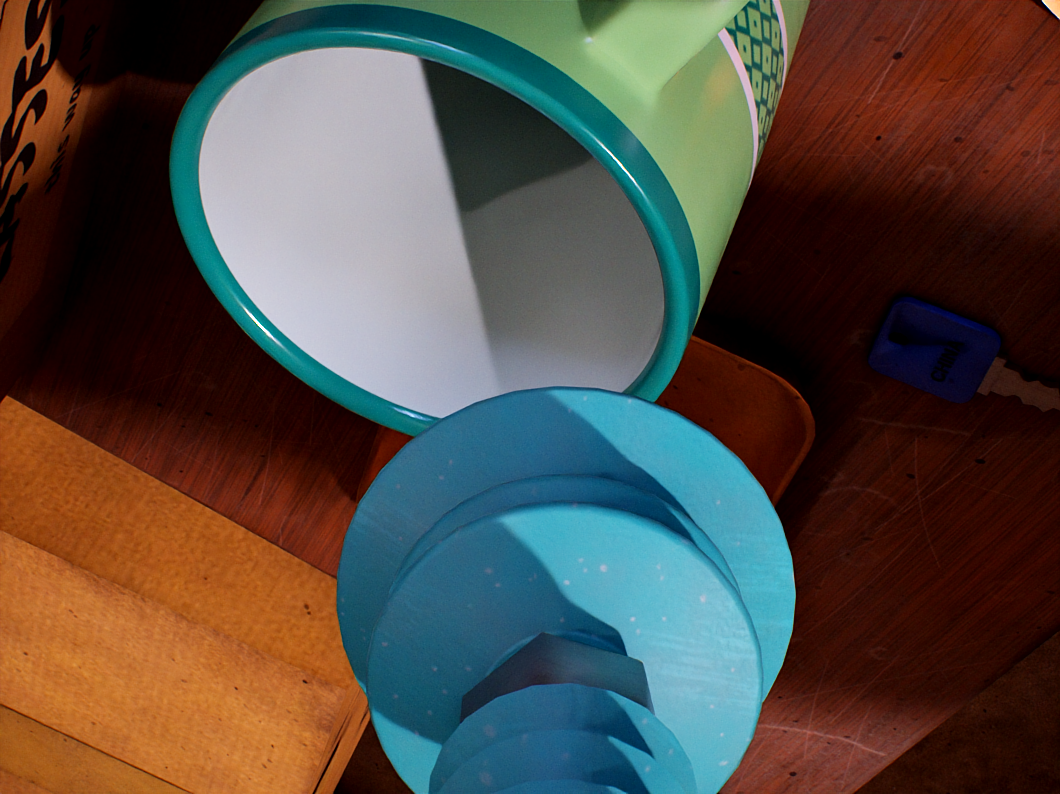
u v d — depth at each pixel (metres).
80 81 0.459
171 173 0.355
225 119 0.357
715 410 0.512
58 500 0.717
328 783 0.900
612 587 0.139
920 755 1.914
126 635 0.724
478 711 0.127
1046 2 0.396
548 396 0.150
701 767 0.145
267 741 0.742
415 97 0.414
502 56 0.316
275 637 0.706
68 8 0.419
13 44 0.394
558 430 0.150
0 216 0.453
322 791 0.880
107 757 0.790
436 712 0.143
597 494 0.145
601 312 0.386
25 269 0.503
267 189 0.379
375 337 0.388
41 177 0.470
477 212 0.410
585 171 0.418
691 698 0.142
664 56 0.323
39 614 0.735
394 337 0.389
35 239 0.496
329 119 0.394
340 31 0.320
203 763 0.769
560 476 0.145
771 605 0.154
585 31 0.325
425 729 0.143
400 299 0.394
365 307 0.390
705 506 0.151
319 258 0.388
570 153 0.422
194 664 0.722
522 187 0.415
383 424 0.382
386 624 0.142
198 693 0.735
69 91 0.454
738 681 0.143
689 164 0.334
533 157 0.420
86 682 0.757
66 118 0.464
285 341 0.378
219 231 0.368
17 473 0.719
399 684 0.143
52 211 0.498
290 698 0.716
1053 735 1.830
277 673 0.708
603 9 0.327
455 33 0.317
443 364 0.388
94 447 0.734
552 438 0.150
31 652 0.756
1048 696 1.795
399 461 0.152
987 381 0.475
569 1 0.328
